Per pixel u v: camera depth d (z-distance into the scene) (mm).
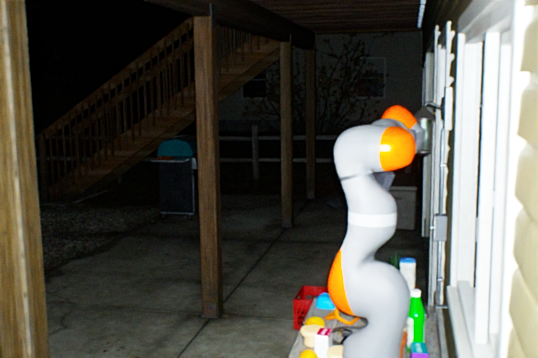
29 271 2460
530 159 1016
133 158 10665
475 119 2388
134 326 4832
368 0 5992
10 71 2318
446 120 2813
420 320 2246
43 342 2565
